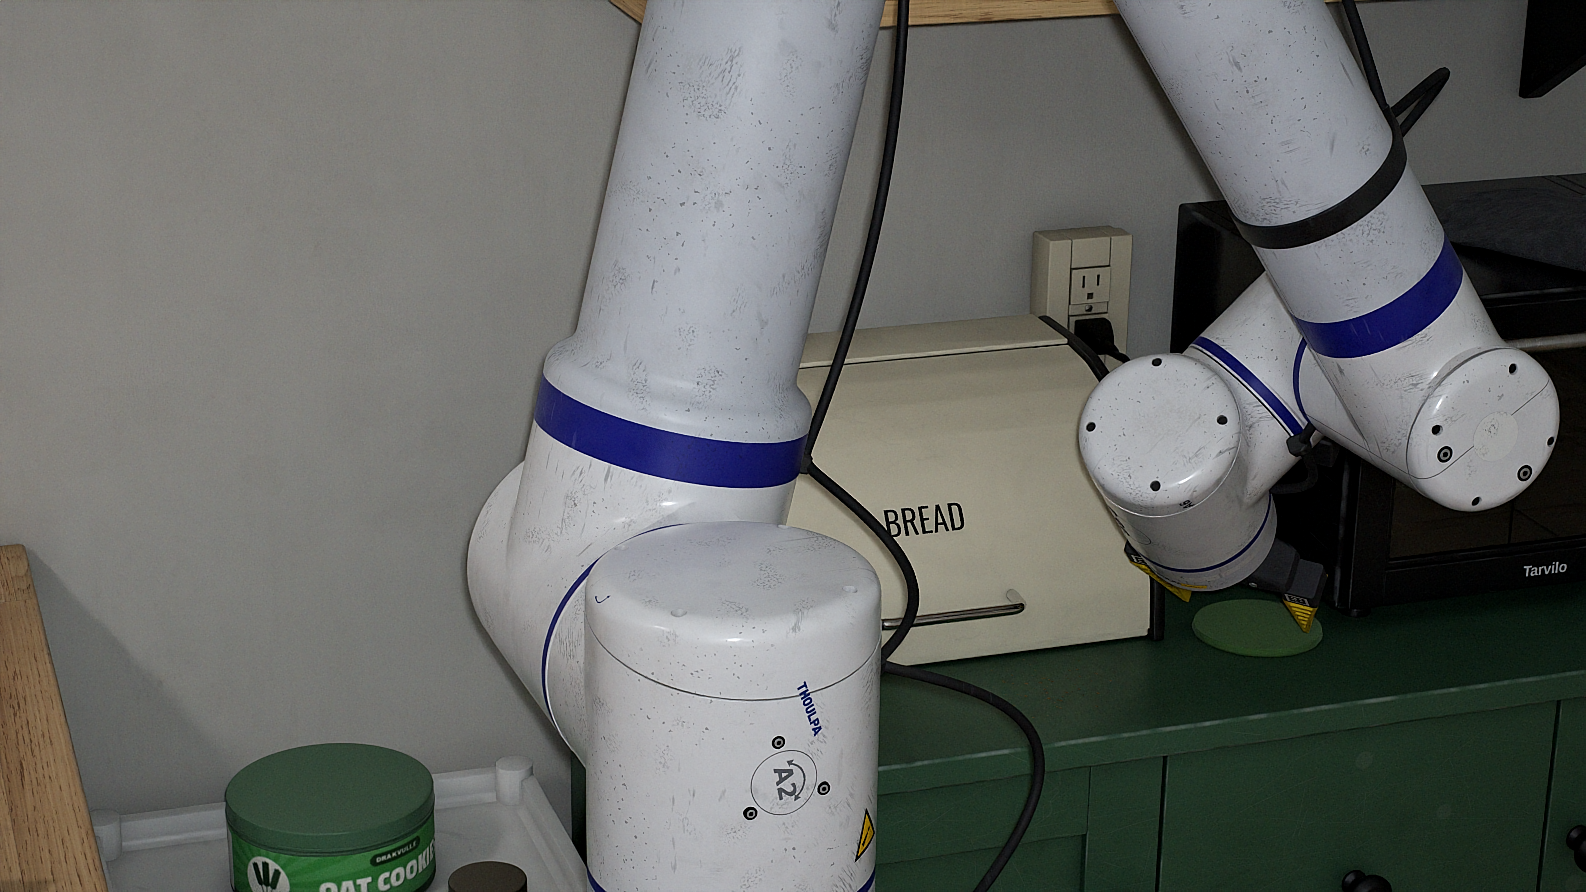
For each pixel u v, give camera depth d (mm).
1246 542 1862
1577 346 2073
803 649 1486
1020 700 2034
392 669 2282
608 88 2186
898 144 2277
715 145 1594
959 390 2146
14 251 2081
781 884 1526
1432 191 2379
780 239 1617
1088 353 2200
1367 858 2104
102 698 2212
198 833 2227
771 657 1481
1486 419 1663
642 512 1631
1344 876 2102
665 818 1515
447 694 2304
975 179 2308
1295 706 2032
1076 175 2336
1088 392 2164
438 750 2318
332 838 2079
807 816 1520
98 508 2163
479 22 2137
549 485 1657
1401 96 2409
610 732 1525
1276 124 1566
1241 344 1805
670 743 1500
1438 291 1637
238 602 2223
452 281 2195
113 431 2148
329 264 2160
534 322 2227
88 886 1658
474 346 2217
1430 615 2188
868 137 2267
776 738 1496
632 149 1624
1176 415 1766
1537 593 2232
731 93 1586
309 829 2083
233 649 2234
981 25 2267
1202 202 2335
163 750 2242
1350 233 1603
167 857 2199
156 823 2214
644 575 1534
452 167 2166
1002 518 2092
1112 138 2336
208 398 2163
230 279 2139
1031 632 2101
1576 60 2360
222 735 2254
